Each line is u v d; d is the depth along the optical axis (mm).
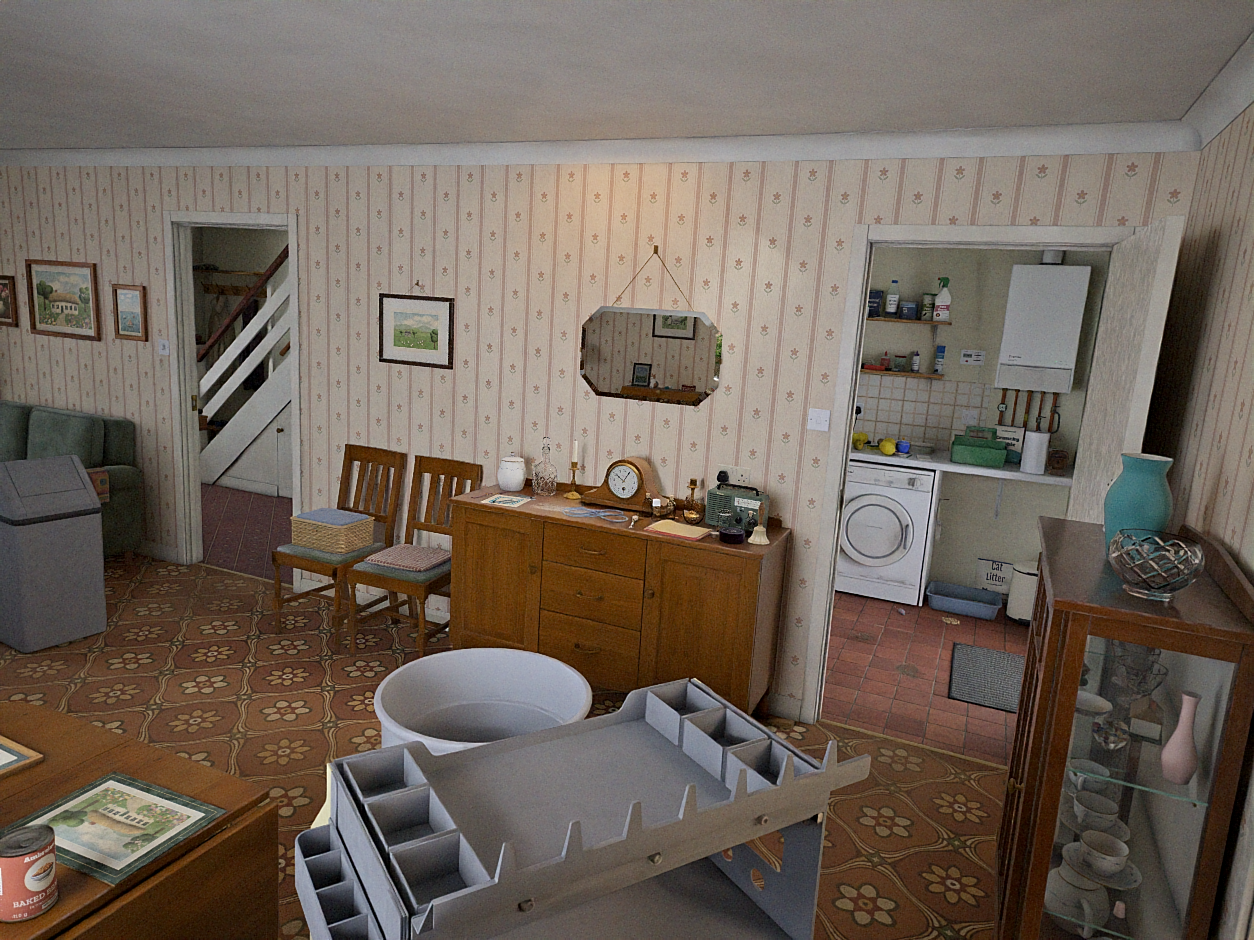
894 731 3538
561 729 1405
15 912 1255
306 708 3422
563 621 3460
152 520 5127
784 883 1350
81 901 1306
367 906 1015
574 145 3578
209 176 4524
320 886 1108
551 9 1997
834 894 2517
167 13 2243
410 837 1125
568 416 3829
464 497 3624
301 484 4576
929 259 5312
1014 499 5310
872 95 2572
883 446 5062
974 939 2377
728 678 3194
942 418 5409
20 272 5289
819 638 3473
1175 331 2675
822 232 3247
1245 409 1812
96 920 1300
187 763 1684
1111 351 2585
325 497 4520
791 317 3343
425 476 4220
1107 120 2728
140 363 4965
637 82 2581
